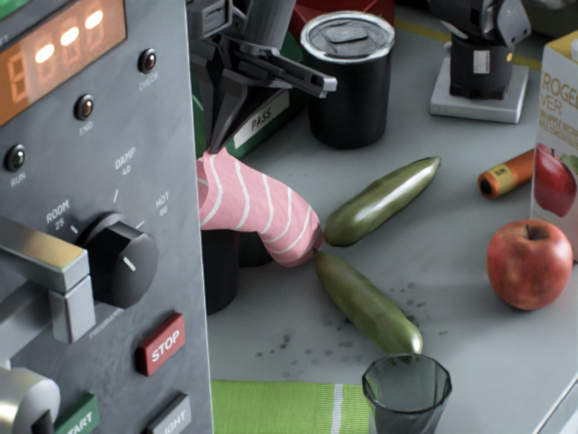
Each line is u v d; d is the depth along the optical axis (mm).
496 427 1269
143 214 781
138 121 752
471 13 1535
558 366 1324
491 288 1404
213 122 1337
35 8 663
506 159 1558
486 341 1350
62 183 717
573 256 1426
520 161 1509
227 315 1382
